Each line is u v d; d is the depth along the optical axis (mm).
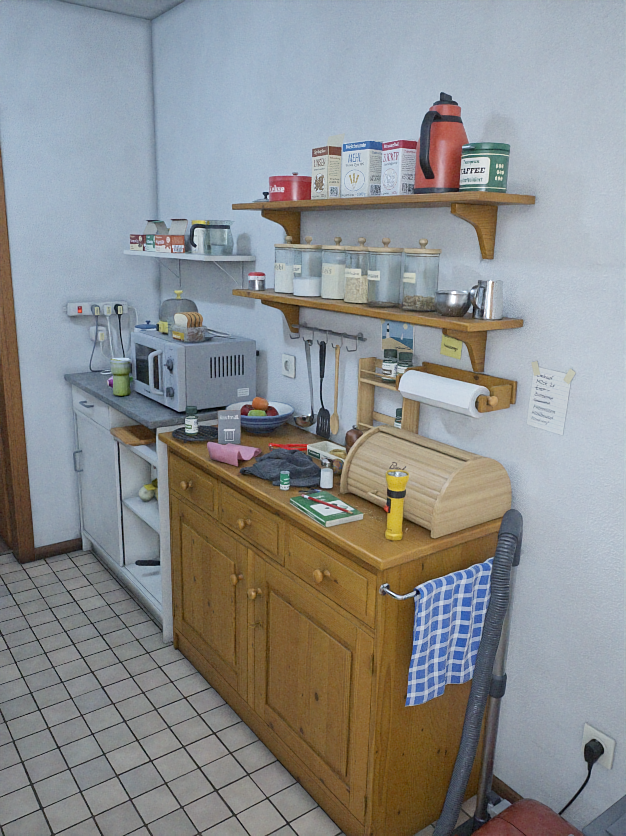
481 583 1677
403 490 1588
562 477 1668
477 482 1679
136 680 2461
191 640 2506
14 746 2133
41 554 3352
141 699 2362
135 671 2512
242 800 1948
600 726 1672
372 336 2169
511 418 1770
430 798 1855
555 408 1657
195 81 2871
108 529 3106
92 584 3129
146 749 2133
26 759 2081
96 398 2978
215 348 2553
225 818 1887
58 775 2022
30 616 2855
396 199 1719
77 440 3307
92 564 3316
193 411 2344
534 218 1639
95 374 3236
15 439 3162
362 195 1903
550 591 1740
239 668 2212
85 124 3059
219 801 1943
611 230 1487
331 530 1663
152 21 3118
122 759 2090
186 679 2474
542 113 1586
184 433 2390
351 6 2054
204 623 2396
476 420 1866
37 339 3137
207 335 2742
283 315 2562
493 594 1383
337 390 2246
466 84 1749
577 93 1510
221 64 2688
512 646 1865
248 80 2549
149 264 3369
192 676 2492
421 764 1797
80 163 3082
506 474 1741
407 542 1607
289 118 2375
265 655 2060
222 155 2770
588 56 1479
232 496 2091
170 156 3146
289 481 1926
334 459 2054
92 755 2103
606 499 1580
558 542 1702
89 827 1848
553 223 1599
